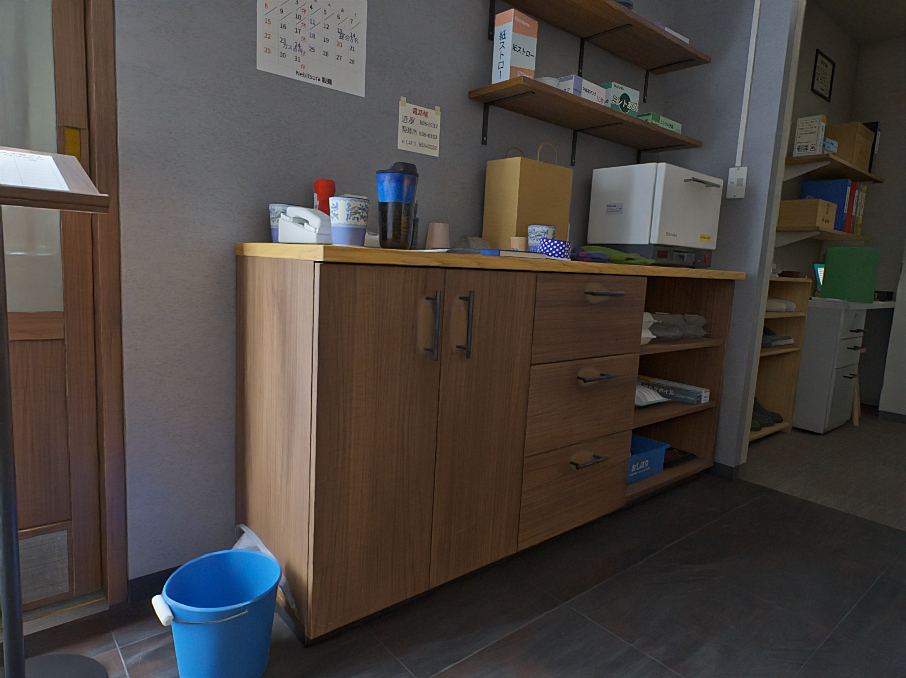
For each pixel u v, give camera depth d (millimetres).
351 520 1159
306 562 1130
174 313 1294
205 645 1019
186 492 1366
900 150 3746
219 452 1405
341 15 1454
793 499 2152
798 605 1455
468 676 1143
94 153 1178
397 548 1249
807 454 2716
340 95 1483
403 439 1218
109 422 1252
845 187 3342
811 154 3145
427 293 1206
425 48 1632
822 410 3025
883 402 3454
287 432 1172
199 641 1017
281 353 1177
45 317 1206
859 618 1413
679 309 2361
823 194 3431
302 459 1123
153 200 1235
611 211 2041
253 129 1352
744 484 2280
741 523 1918
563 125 2029
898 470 2554
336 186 1511
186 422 1344
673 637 1300
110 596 1303
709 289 2262
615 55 2195
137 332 1250
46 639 1187
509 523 1487
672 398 2249
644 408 2085
